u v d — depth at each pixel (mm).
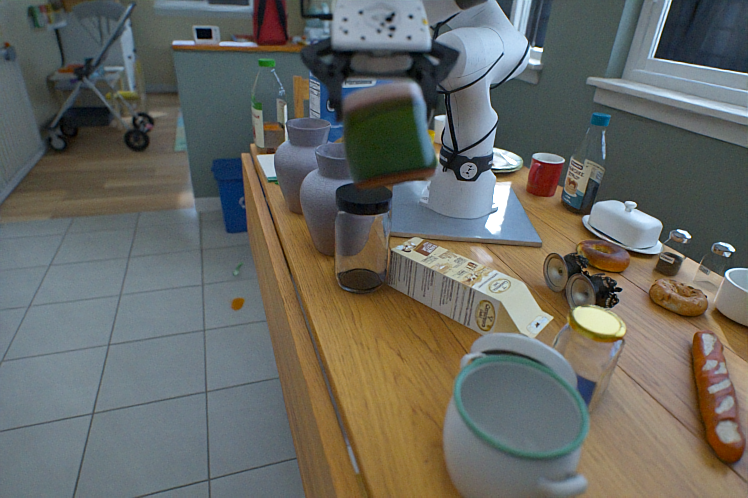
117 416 1455
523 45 960
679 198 1409
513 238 982
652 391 629
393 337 698
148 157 3571
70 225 2542
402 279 792
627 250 990
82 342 1738
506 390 545
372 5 489
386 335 701
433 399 595
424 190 1171
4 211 2644
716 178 1298
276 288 893
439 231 992
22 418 1429
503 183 1310
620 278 886
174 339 1781
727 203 1278
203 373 1634
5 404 1471
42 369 1609
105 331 1799
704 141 1319
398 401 589
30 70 3468
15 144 2959
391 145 418
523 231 1014
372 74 505
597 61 1645
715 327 765
